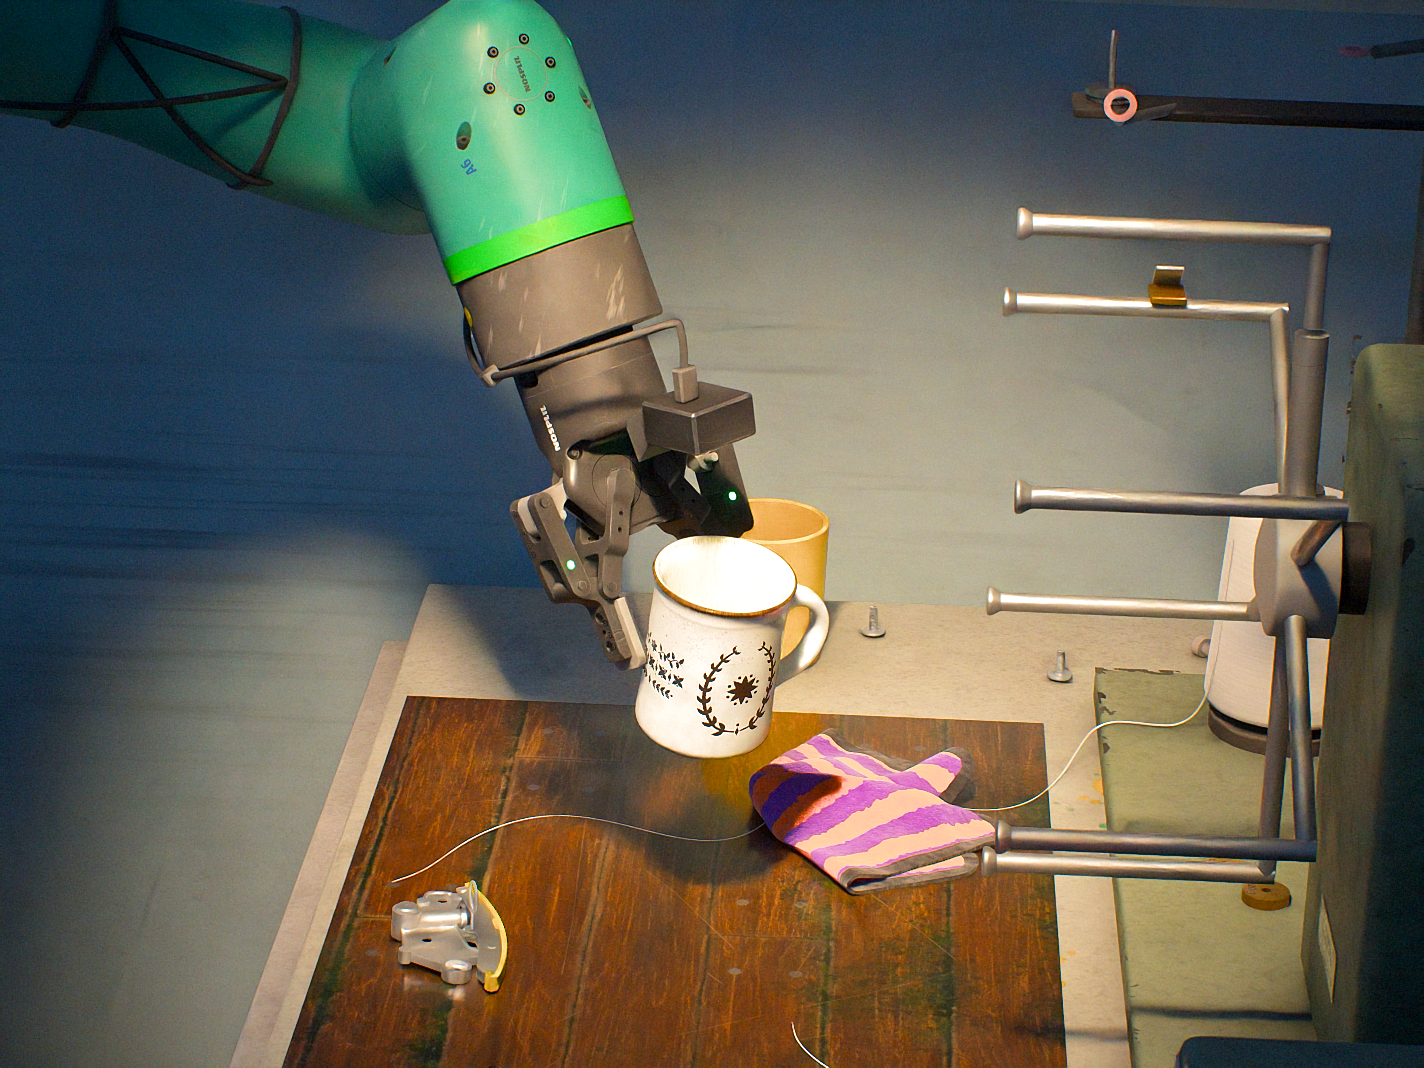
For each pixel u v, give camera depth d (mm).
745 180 2376
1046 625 2391
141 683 2531
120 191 2403
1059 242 2380
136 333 2438
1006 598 1866
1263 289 2383
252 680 2526
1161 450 2427
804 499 2454
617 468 1920
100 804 2567
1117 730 2181
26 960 2616
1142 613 1864
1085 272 2386
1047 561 2461
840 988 1912
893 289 2397
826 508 2456
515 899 2000
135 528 2489
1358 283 2378
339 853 2050
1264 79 2333
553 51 1894
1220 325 2394
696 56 2348
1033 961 1945
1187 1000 1864
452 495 2467
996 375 2415
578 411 1898
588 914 1985
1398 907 1645
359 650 2513
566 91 1894
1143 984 1879
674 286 2405
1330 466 2425
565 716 2233
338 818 2162
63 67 1926
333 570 2492
